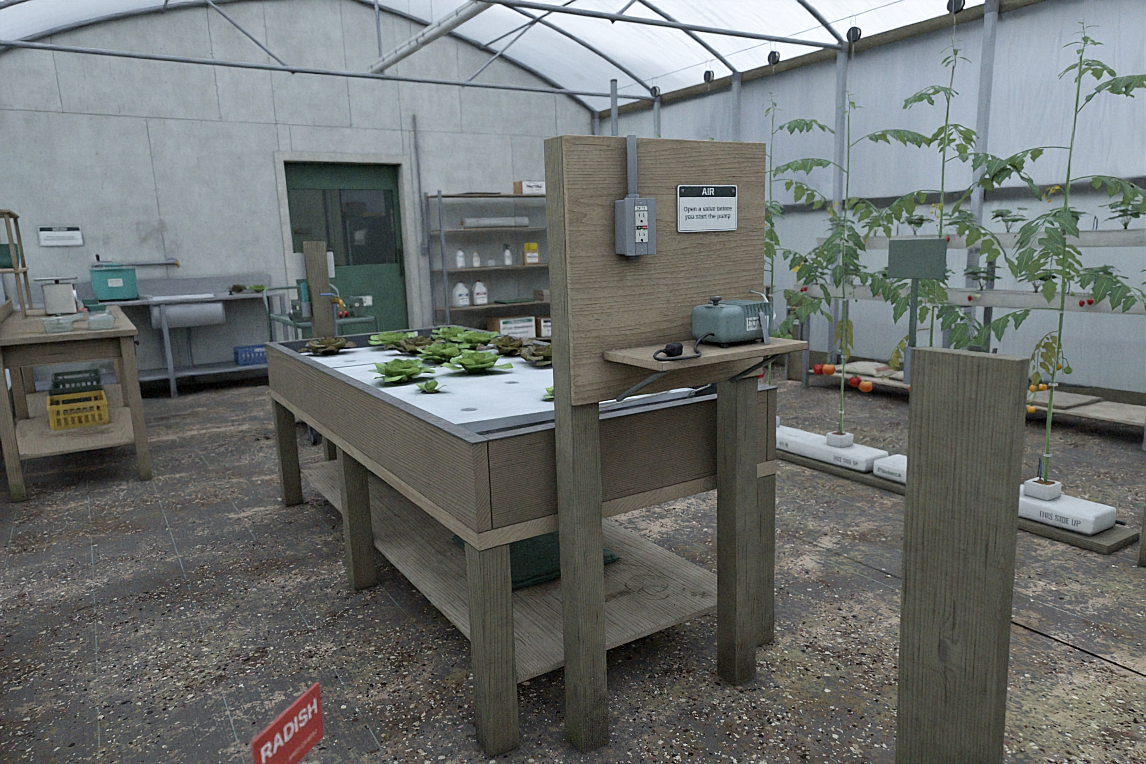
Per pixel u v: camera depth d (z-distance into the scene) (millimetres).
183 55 7109
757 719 2088
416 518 3160
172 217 7235
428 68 8298
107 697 2313
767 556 2408
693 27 5551
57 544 3533
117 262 7058
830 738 2004
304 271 3987
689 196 1869
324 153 7847
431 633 2599
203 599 2920
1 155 6534
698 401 2165
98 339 4297
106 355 4327
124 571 3205
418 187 8418
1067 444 4531
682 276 1898
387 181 8408
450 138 8532
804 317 4007
